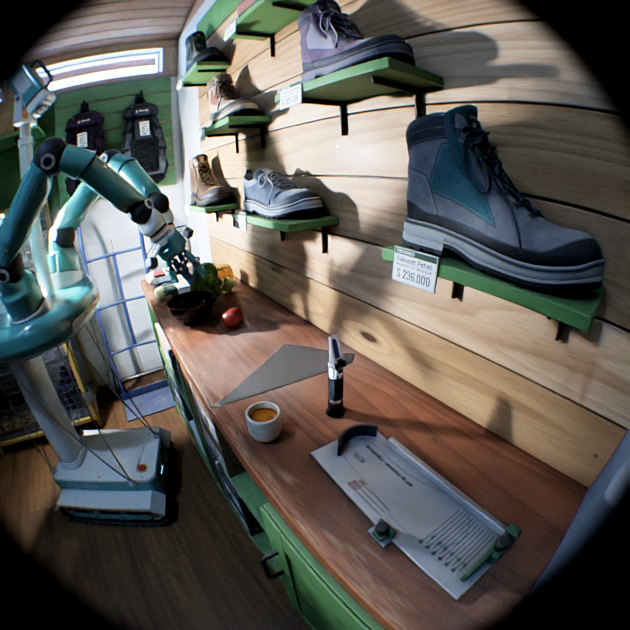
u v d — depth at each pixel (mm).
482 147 337
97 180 623
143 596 750
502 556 289
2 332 655
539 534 299
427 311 598
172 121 1704
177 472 1371
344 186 697
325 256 828
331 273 826
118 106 1467
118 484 1053
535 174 349
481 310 494
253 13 564
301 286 964
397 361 702
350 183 679
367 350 783
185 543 1015
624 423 281
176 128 1735
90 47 1198
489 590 247
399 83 432
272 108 838
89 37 1103
